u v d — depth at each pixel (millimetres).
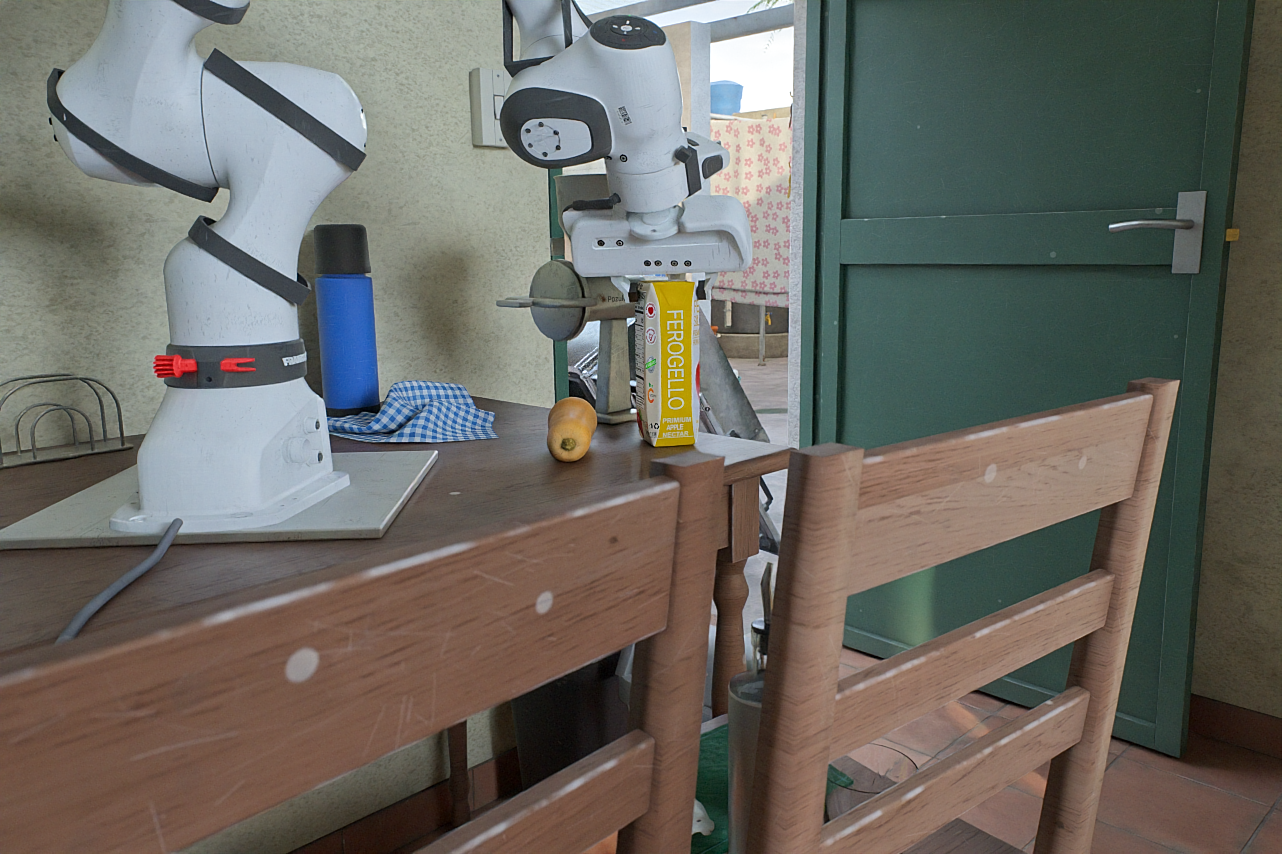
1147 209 1838
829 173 2317
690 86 4722
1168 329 1855
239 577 739
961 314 2144
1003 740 727
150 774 317
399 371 1588
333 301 1368
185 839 331
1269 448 1891
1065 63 1925
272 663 340
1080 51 1903
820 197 2397
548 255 1776
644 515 475
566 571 442
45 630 645
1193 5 1762
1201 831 1718
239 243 885
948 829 938
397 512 897
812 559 519
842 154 2286
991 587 2178
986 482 616
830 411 2402
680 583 505
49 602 695
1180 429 1847
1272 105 1817
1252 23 1716
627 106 959
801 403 2502
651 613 498
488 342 1705
